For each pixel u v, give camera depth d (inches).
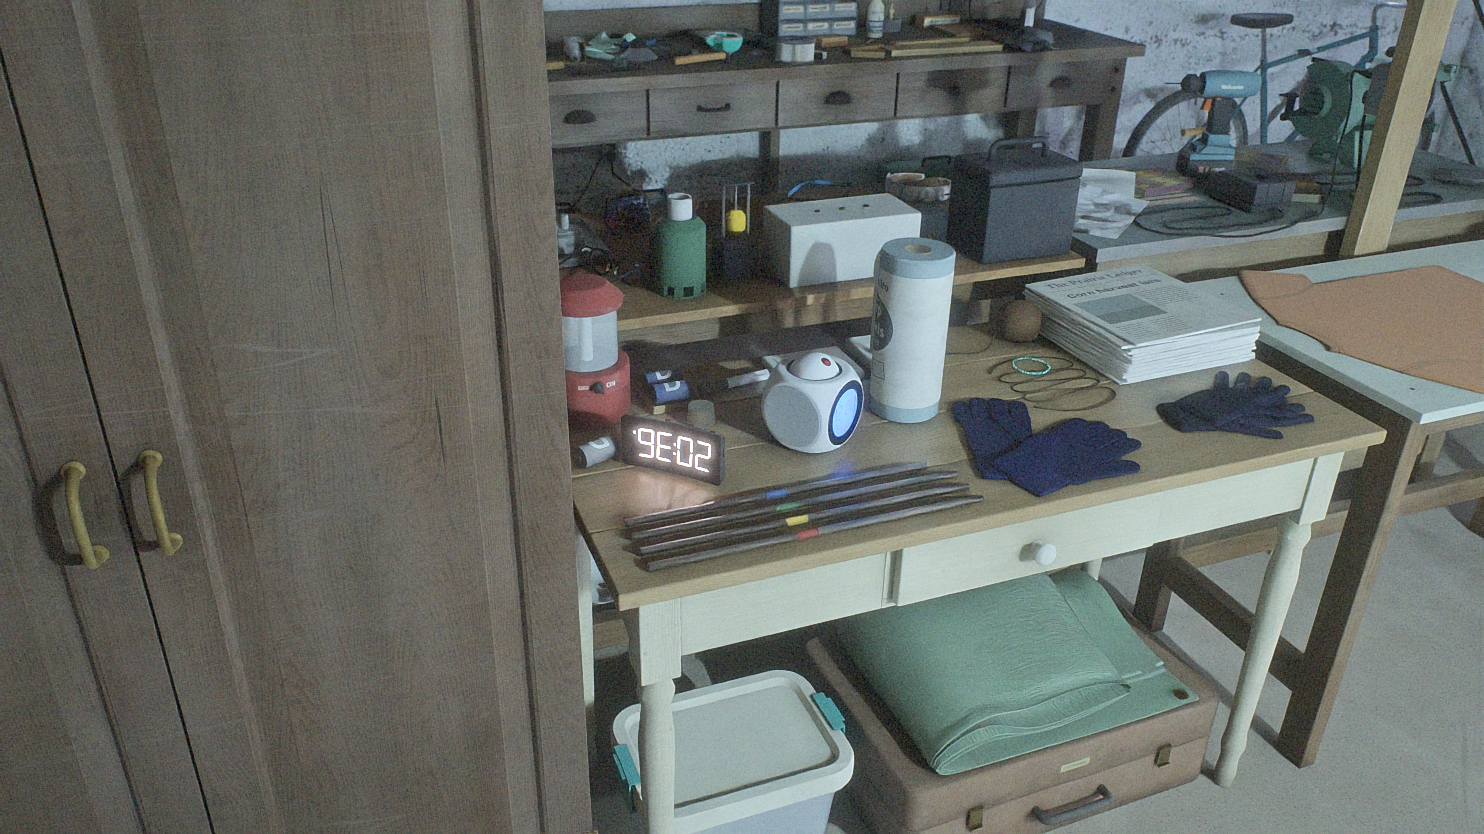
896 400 69.33
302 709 51.53
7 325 40.13
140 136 39.26
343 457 46.95
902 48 151.34
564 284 66.53
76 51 37.31
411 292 44.96
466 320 46.38
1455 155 224.29
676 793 72.99
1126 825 81.79
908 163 178.60
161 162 39.77
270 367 44.22
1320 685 83.62
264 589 48.25
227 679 49.42
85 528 42.62
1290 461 68.08
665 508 61.03
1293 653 86.50
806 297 79.85
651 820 64.19
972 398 72.65
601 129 138.73
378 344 45.39
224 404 44.20
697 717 79.13
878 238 81.76
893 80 150.15
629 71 138.82
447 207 44.01
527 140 43.96
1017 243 85.98
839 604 61.88
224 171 40.56
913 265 65.25
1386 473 75.51
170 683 48.55
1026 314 79.30
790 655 97.65
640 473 64.19
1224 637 100.76
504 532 51.60
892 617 83.36
